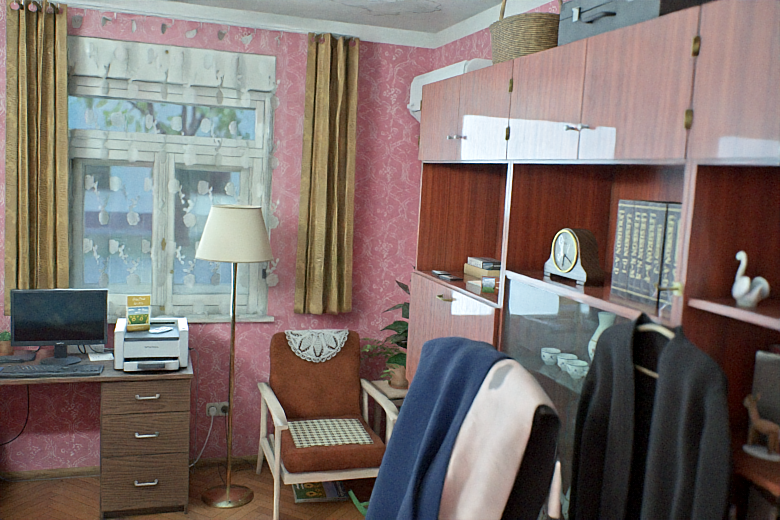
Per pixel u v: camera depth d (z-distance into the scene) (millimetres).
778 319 1430
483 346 2054
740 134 1482
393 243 4439
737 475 1781
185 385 3561
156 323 3813
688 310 1671
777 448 1564
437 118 3091
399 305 3652
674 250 1849
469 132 2771
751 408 1602
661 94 1716
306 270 4138
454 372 2021
